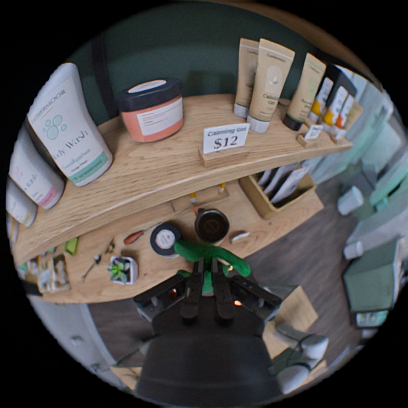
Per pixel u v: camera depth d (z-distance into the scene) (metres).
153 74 0.177
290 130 0.209
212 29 0.108
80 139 0.082
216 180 0.160
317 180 1.609
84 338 0.396
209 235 0.325
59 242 0.104
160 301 0.096
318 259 1.213
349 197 1.323
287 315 0.484
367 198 1.803
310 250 1.263
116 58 0.100
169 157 0.150
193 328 0.067
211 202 0.457
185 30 0.100
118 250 0.374
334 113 0.191
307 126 0.232
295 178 0.370
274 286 0.788
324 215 1.486
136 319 0.843
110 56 0.087
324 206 1.553
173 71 0.189
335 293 0.991
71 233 0.109
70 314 0.460
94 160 0.111
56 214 0.103
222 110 0.216
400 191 0.874
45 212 0.100
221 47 0.159
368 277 0.628
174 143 0.162
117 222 0.418
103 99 0.157
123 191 0.126
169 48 0.133
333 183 1.799
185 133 0.174
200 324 0.071
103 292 0.297
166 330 0.062
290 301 0.521
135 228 0.416
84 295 0.269
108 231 0.398
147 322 0.849
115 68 0.120
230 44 0.153
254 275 1.142
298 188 0.518
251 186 0.435
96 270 0.327
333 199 1.633
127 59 0.116
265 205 0.401
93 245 0.366
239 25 0.099
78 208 0.112
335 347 0.524
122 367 0.225
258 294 0.101
